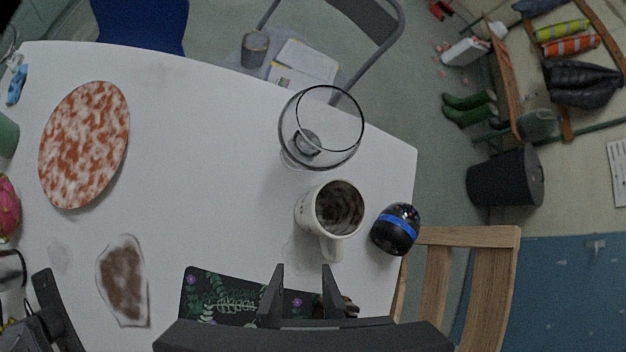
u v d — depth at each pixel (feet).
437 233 1.374
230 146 1.181
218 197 1.136
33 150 0.650
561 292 2.644
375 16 1.857
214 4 3.493
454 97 5.383
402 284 1.582
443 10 6.557
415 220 1.248
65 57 0.729
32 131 0.637
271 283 0.388
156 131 1.033
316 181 1.337
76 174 0.806
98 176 0.845
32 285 0.573
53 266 0.690
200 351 0.180
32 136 0.640
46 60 0.632
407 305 4.354
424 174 4.836
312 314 1.233
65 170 0.771
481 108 4.665
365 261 1.398
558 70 3.060
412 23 5.592
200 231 1.085
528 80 4.843
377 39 2.073
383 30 1.940
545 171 4.232
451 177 5.186
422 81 5.250
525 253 3.759
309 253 1.279
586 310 1.969
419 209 4.677
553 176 3.978
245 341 0.212
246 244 1.164
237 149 1.194
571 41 2.724
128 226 0.938
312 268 1.276
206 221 1.102
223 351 0.187
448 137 5.327
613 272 1.654
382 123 4.562
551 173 4.046
